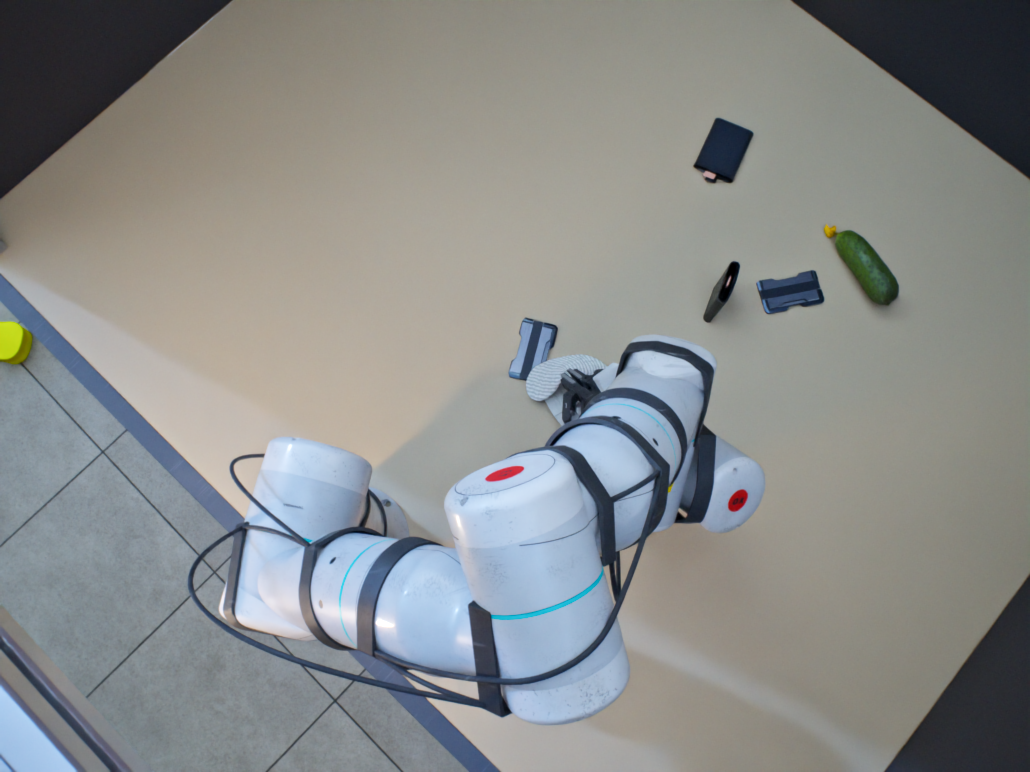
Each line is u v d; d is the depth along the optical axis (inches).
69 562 78.80
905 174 58.64
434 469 53.04
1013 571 51.95
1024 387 54.92
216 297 55.66
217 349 54.78
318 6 61.35
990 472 53.48
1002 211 58.05
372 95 59.57
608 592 25.33
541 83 60.00
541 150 58.68
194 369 54.42
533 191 57.89
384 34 60.83
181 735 75.19
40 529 79.51
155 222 56.93
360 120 59.06
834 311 56.04
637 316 55.75
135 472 80.99
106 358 54.52
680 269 56.62
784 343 55.43
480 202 57.63
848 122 59.59
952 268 56.93
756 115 59.62
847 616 51.15
